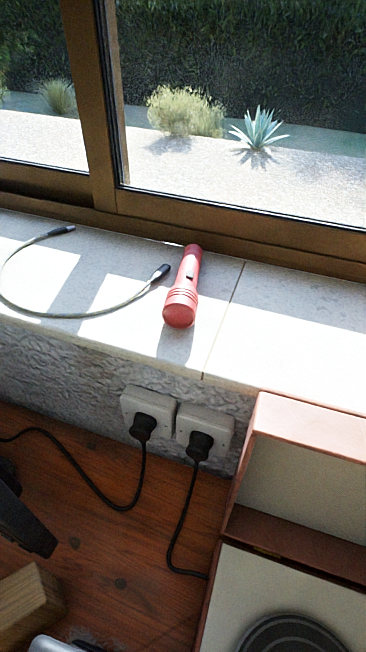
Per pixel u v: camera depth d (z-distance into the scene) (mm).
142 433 512
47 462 640
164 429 544
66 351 537
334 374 415
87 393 612
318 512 465
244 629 422
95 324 466
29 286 519
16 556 537
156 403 514
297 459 402
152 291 516
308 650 401
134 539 556
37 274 539
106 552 543
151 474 629
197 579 521
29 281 527
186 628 482
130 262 566
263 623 417
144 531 564
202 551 547
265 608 437
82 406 658
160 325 467
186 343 445
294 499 463
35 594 407
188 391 501
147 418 524
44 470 630
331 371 418
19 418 702
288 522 505
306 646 404
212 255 585
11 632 402
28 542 414
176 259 575
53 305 490
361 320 481
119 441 713
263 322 474
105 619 487
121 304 488
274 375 412
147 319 474
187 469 636
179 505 593
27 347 570
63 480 618
